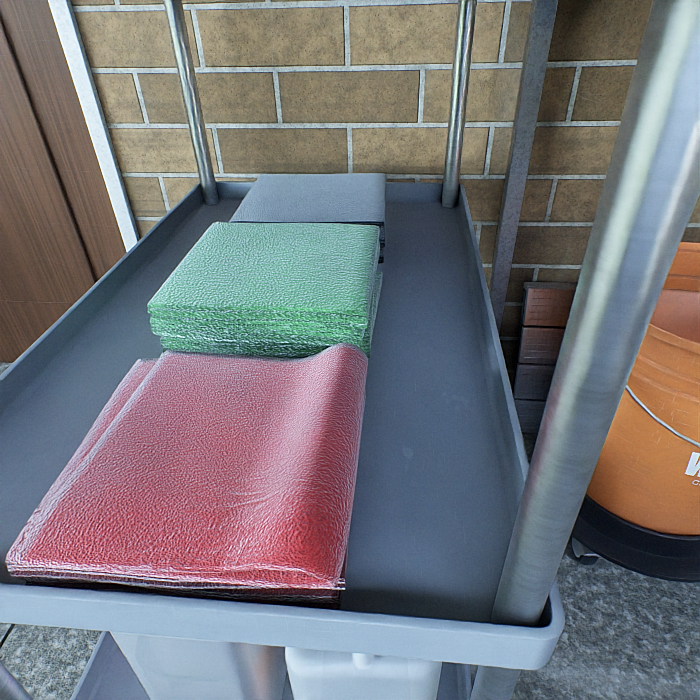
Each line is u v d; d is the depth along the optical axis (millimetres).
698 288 811
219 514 316
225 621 294
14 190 1065
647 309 166
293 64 841
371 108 868
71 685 743
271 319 468
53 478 406
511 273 1019
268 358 441
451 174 816
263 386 412
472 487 387
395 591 324
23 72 937
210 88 874
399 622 279
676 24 124
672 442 665
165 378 423
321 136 902
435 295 619
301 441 345
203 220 830
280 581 289
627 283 160
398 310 593
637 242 153
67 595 297
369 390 481
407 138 890
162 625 304
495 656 287
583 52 793
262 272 510
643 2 751
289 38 820
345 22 800
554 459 211
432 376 495
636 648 763
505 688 331
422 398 470
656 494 723
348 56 826
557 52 796
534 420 1089
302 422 362
